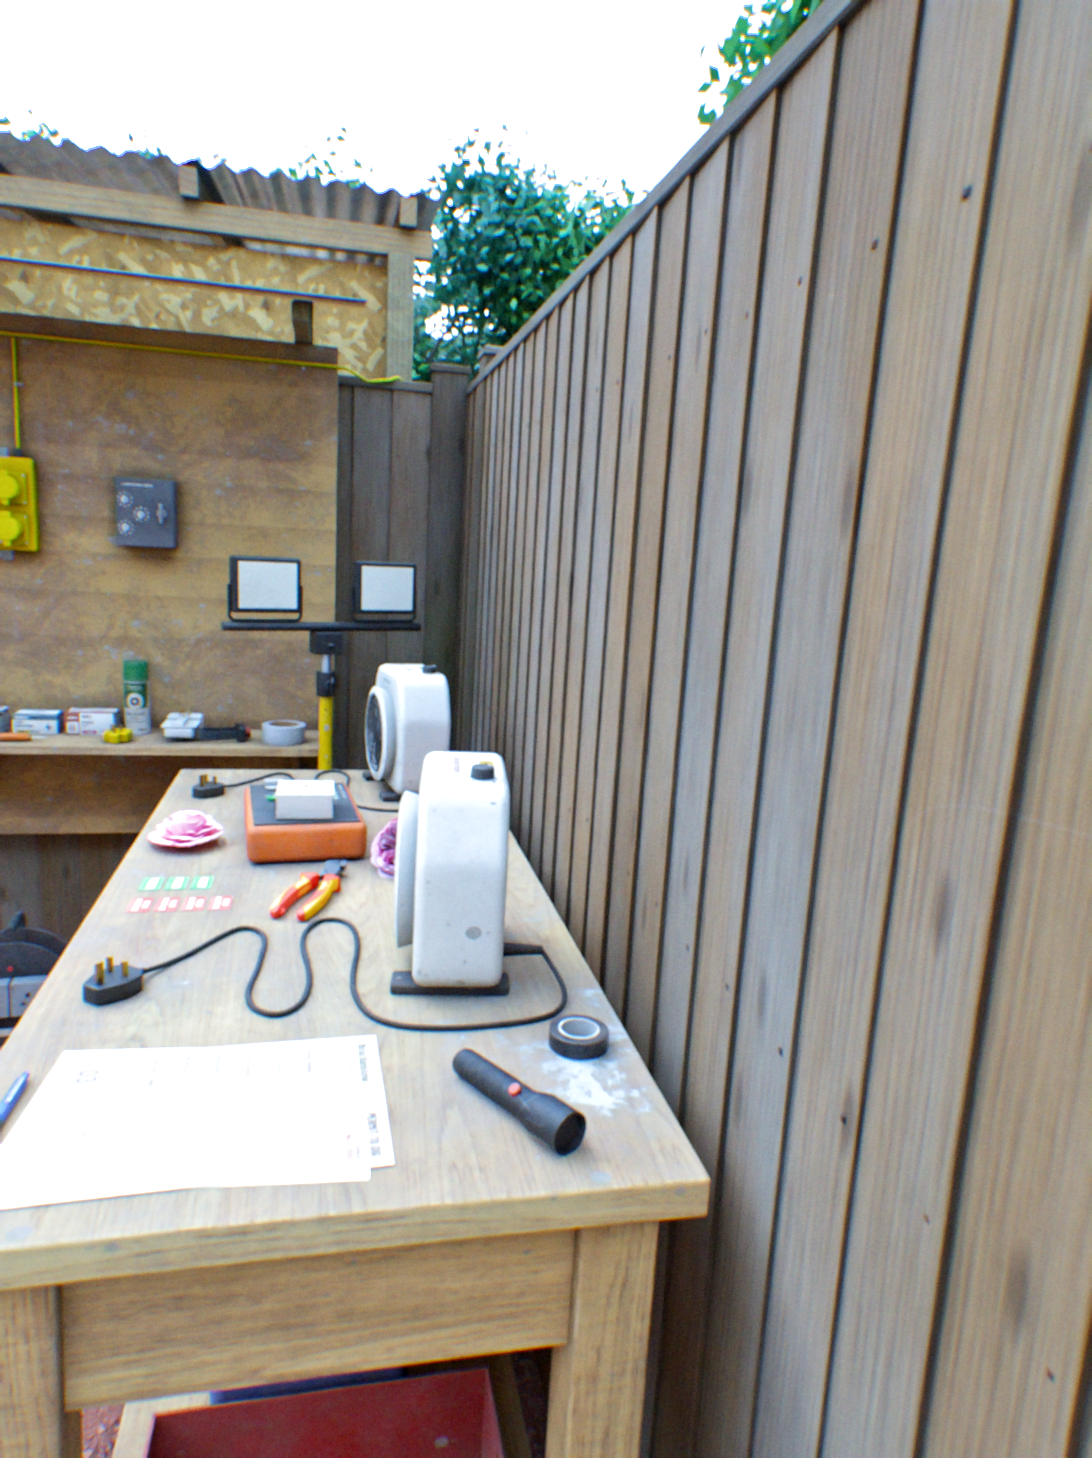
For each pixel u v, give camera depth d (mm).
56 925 2791
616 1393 860
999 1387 534
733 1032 885
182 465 2536
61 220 3408
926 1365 595
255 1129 828
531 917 1327
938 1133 584
